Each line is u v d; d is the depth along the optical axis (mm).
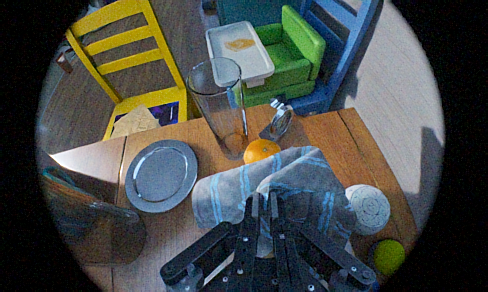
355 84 641
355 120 648
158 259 242
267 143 263
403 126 462
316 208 223
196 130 353
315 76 645
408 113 434
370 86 564
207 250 112
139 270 236
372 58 520
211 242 118
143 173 315
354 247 445
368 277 81
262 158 251
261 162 236
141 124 775
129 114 820
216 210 243
